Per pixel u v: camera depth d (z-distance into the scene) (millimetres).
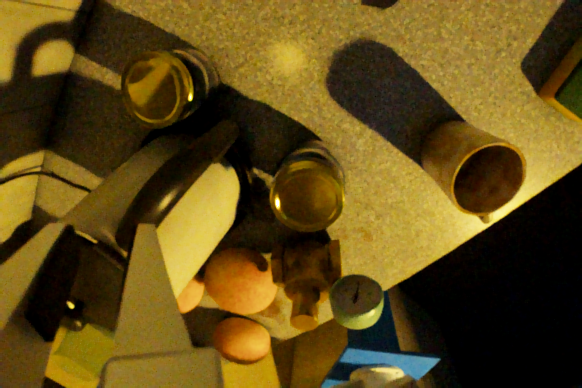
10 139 291
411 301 1526
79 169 388
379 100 283
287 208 258
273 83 290
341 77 277
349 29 250
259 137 325
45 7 212
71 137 359
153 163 235
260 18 256
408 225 358
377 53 258
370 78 273
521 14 213
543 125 262
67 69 300
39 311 51
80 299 172
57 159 384
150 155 247
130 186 202
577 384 2082
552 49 223
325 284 304
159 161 240
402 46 250
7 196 358
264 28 261
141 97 220
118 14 265
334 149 320
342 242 387
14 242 466
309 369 1041
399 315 1262
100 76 306
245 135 326
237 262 378
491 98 259
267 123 315
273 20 255
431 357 475
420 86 268
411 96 275
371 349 482
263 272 384
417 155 307
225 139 209
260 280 377
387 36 248
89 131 350
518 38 225
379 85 275
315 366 1029
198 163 166
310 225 264
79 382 581
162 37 275
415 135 296
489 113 268
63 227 69
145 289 59
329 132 310
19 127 292
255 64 281
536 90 245
